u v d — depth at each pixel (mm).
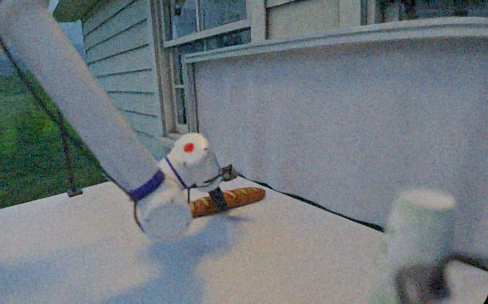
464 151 553
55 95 457
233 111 1224
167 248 757
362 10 759
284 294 566
